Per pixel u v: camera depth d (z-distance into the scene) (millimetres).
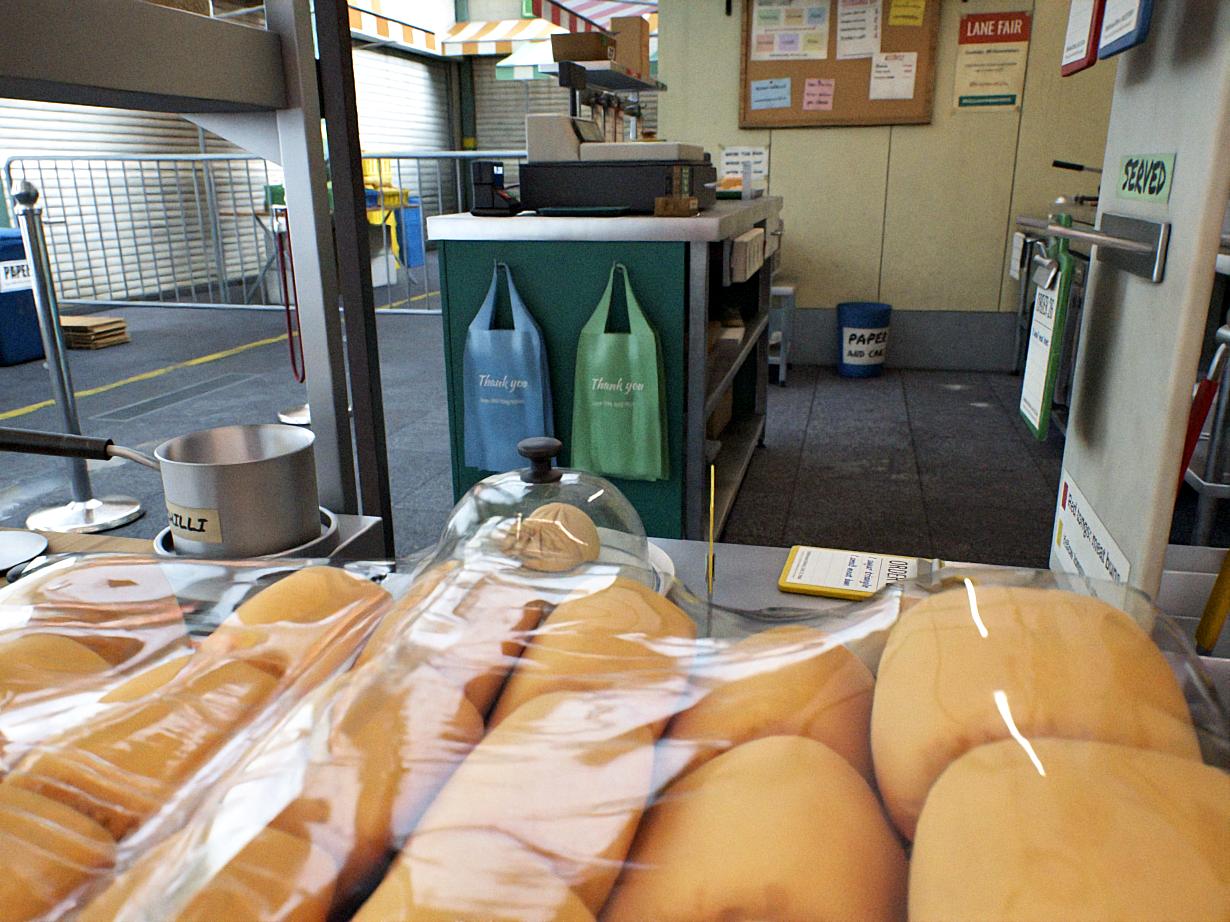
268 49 725
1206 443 2496
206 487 695
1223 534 2706
